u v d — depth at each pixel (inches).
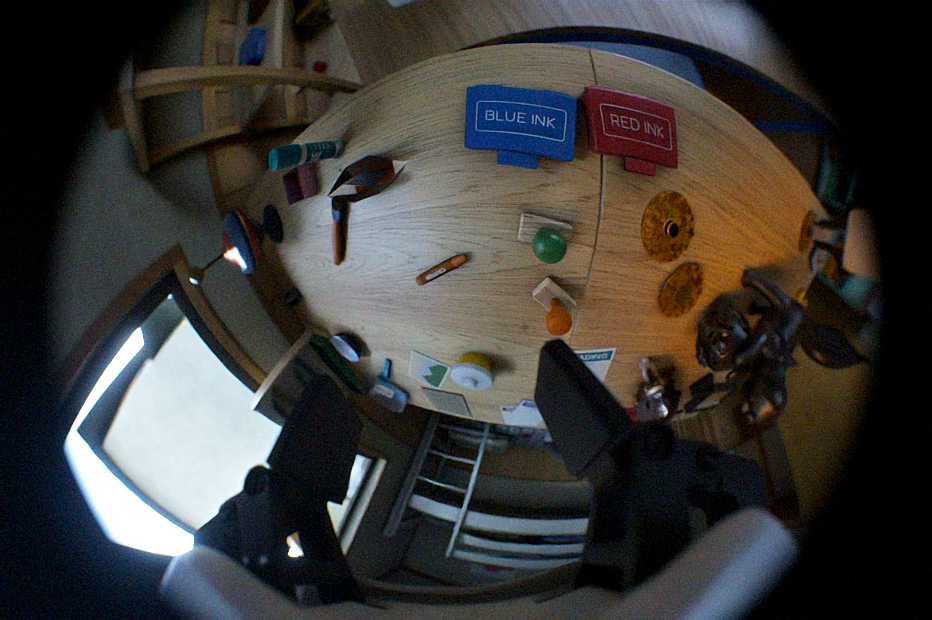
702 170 2.39
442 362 15.84
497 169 6.30
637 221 5.53
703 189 2.86
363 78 4.60
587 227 6.64
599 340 10.05
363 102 4.78
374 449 34.92
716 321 4.45
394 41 2.86
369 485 32.55
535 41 2.62
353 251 10.87
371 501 29.71
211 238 7.37
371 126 5.70
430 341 14.39
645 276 6.78
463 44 3.11
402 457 46.92
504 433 64.51
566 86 3.12
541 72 2.99
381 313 13.97
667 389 8.18
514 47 2.37
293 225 10.68
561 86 3.19
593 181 5.37
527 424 20.59
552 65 2.61
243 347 12.48
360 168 6.96
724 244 3.37
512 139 4.82
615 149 3.75
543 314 10.12
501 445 60.60
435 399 21.63
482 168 6.41
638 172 3.90
